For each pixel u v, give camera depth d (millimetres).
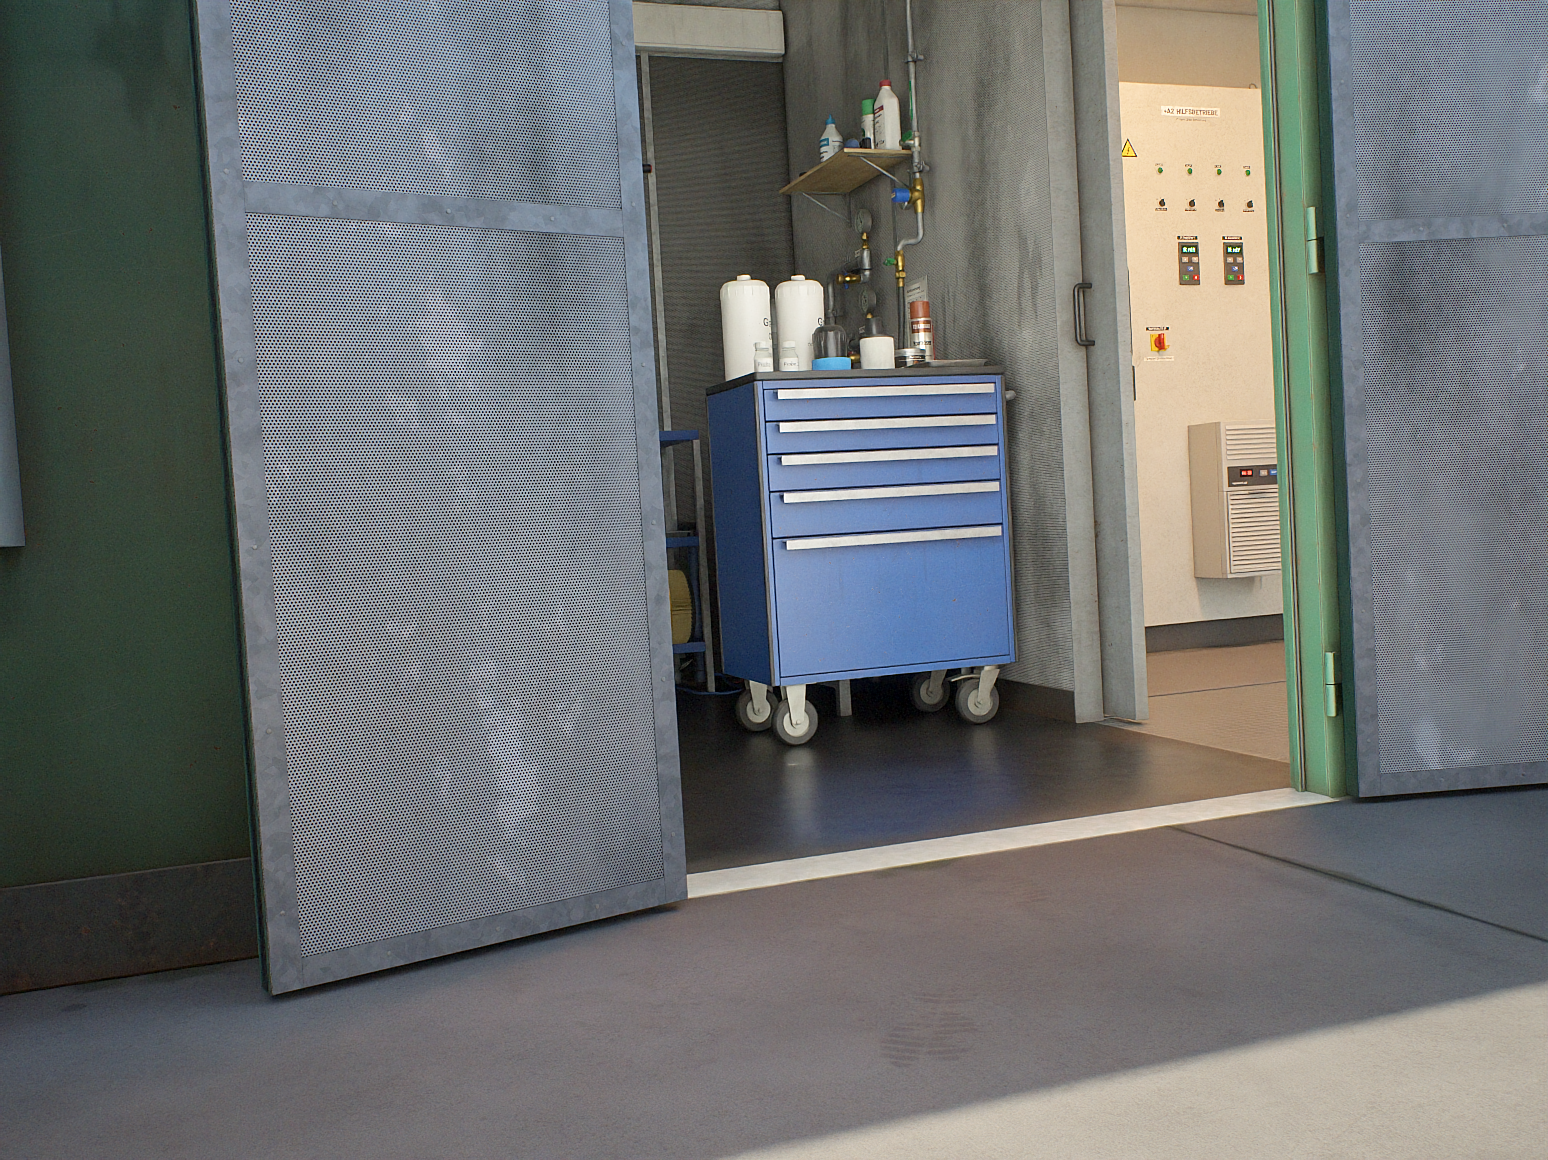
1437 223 2674
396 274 2001
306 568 1933
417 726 2021
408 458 2012
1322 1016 1655
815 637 3753
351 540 1967
